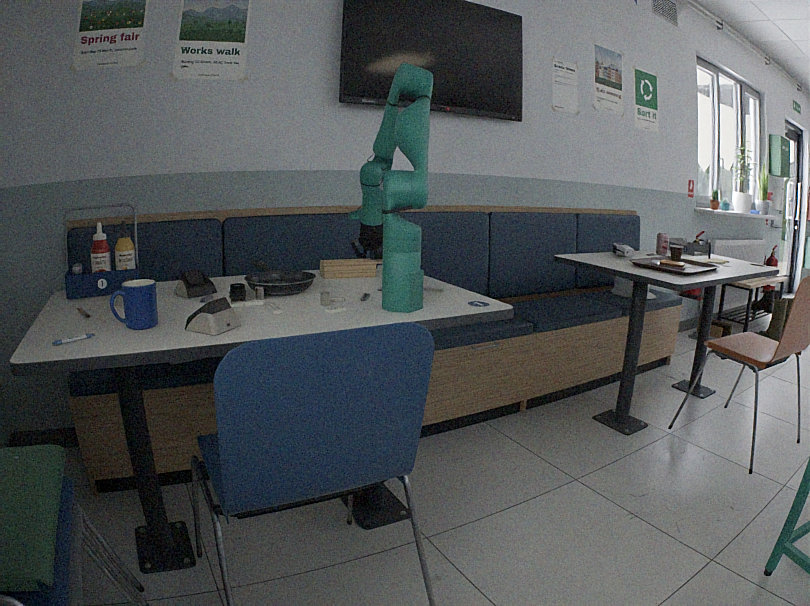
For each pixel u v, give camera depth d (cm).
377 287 153.2
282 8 190.8
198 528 126.0
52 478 69.5
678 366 299.8
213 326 103.1
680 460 188.8
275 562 134.7
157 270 184.1
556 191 280.5
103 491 154.6
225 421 78.7
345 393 88.2
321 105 208.8
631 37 291.9
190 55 177.7
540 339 234.0
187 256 189.2
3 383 162.3
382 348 88.7
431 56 219.1
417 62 216.5
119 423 151.2
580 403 251.1
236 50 186.1
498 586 127.5
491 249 258.4
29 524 55.9
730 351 189.9
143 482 124.5
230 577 125.5
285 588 124.1
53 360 81.8
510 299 276.9
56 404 175.9
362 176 159.8
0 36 135.0
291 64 198.6
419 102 135.3
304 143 208.9
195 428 164.9
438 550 144.6
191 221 188.6
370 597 123.3
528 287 273.0
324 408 87.2
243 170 199.0
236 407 78.9
